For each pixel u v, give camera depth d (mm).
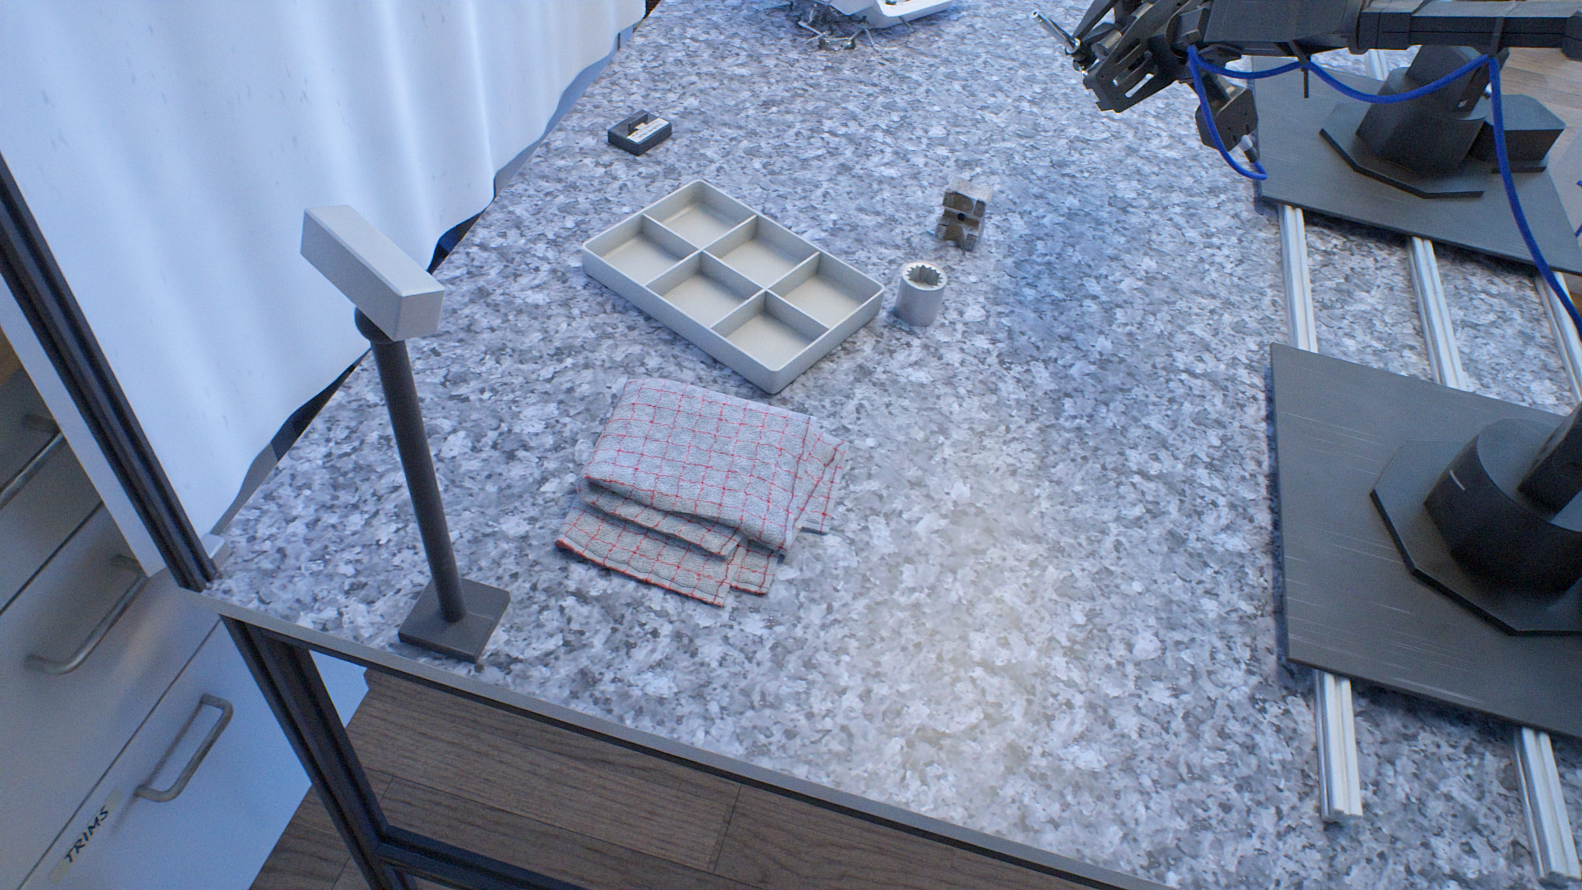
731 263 1087
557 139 1210
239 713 1110
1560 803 747
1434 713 812
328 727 979
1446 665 811
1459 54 1227
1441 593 858
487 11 1034
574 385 954
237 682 1092
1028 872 1426
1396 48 757
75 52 595
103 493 710
